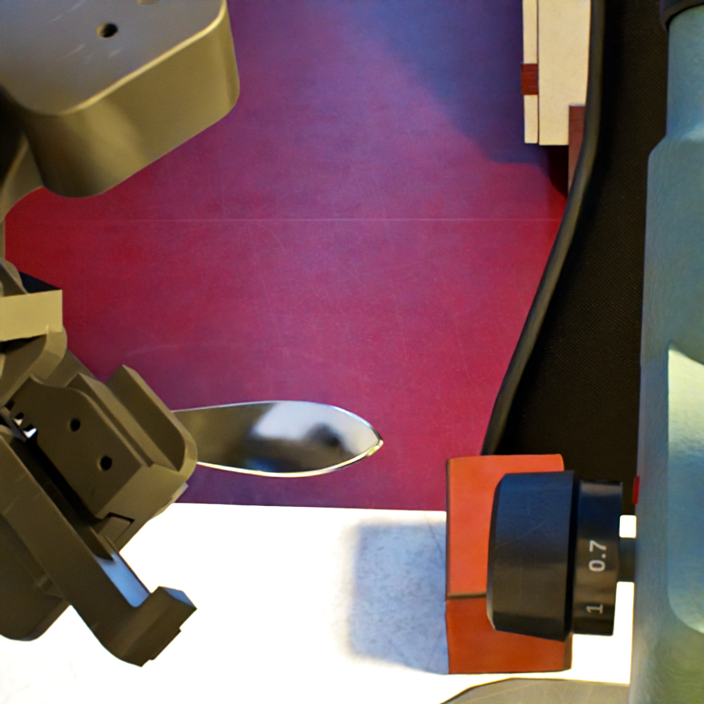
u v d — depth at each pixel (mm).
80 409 293
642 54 670
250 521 646
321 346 1911
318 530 638
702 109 270
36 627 300
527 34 1948
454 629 549
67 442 292
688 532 230
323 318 1957
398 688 567
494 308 1938
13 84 258
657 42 665
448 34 2558
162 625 271
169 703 571
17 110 257
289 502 1693
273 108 2410
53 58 261
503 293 1962
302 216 2152
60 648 598
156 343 1949
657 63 670
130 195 2243
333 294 1996
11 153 267
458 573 543
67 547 278
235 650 589
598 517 285
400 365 1866
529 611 287
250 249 2098
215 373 1888
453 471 585
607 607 284
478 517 564
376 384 1841
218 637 596
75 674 587
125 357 1932
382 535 632
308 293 2003
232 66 278
